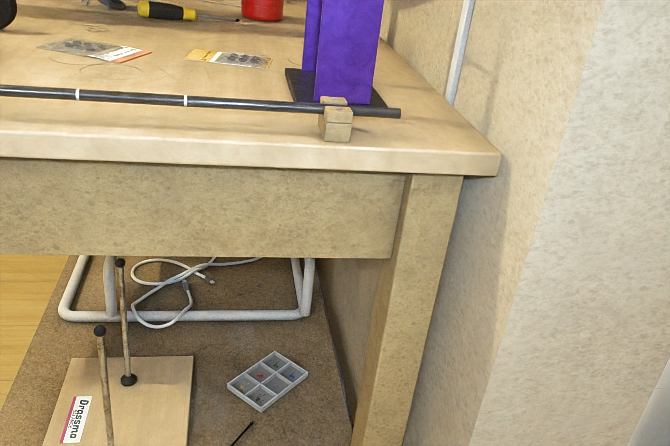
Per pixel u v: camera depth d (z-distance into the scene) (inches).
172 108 22.62
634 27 17.59
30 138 19.21
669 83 18.67
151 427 38.49
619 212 20.82
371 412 29.39
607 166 19.81
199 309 50.85
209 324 49.24
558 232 20.83
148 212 23.27
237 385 43.39
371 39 23.49
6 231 22.76
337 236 25.12
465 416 26.08
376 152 21.31
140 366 43.23
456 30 28.05
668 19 17.63
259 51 32.49
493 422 25.18
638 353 24.47
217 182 23.10
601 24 17.39
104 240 23.57
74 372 42.01
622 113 18.93
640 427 42.75
